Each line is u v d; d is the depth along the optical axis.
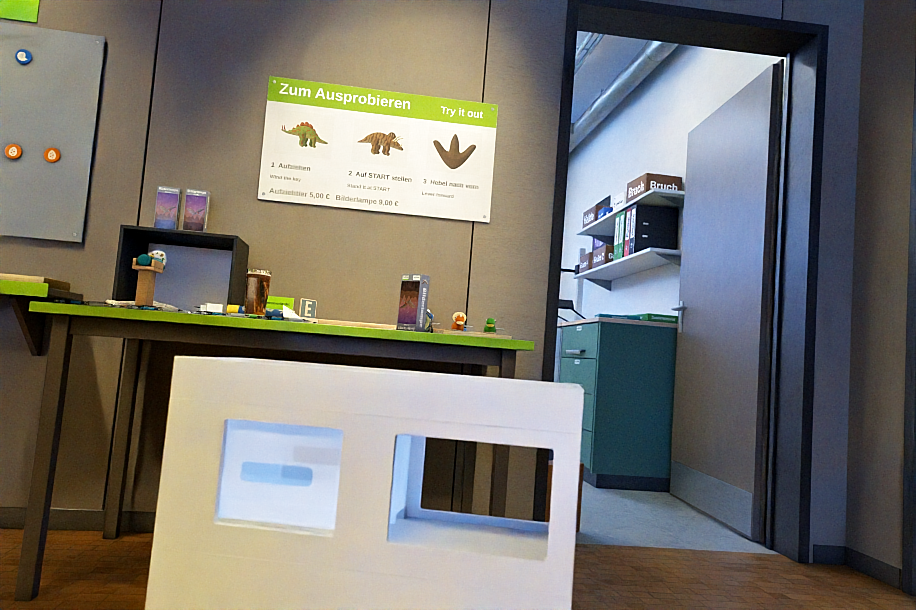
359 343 1.952
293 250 2.607
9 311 2.469
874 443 2.689
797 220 2.948
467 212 2.695
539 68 2.780
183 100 2.595
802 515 2.774
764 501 3.031
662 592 2.238
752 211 3.272
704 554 2.760
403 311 2.019
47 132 2.512
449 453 2.628
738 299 3.339
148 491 2.484
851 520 2.778
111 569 2.069
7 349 2.459
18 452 2.441
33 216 2.486
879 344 2.705
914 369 2.511
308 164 2.630
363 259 2.638
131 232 2.350
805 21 2.940
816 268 2.857
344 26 2.691
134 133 2.564
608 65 5.475
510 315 2.694
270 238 2.599
